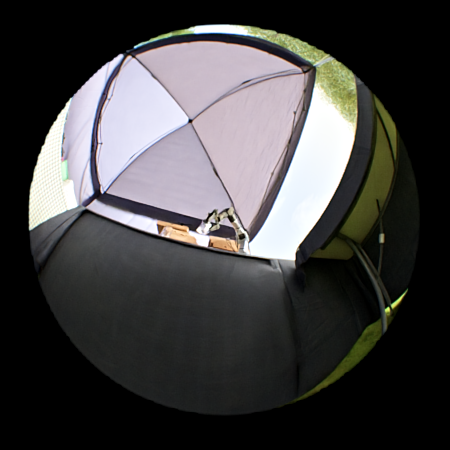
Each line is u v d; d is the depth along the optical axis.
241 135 1.323
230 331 0.190
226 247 0.942
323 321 0.188
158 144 1.532
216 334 0.178
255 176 1.503
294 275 0.381
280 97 0.796
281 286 0.324
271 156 1.299
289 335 0.169
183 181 1.685
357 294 0.252
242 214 1.869
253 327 0.203
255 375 0.075
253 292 0.299
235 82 0.832
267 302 0.272
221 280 0.316
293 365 0.077
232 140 1.411
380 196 0.200
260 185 1.534
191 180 1.697
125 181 1.512
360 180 0.153
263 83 0.749
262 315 0.235
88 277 0.136
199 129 1.584
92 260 0.181
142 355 0.070
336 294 0.291
